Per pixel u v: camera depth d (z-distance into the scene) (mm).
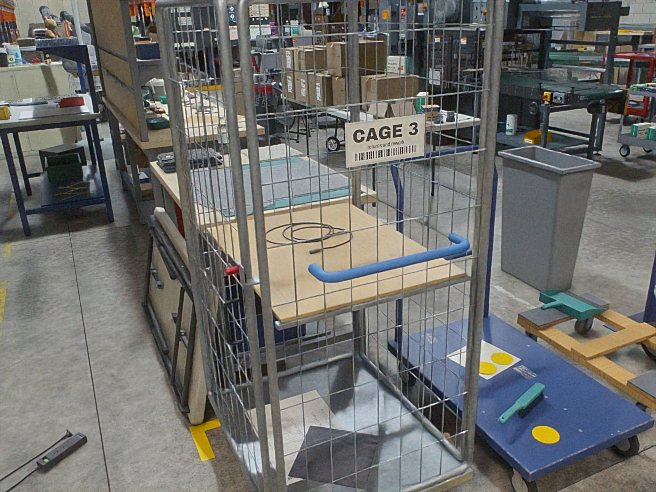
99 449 2322
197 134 3565
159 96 4945
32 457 2292
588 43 6143
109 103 4963
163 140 3448
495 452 2226
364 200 2444
